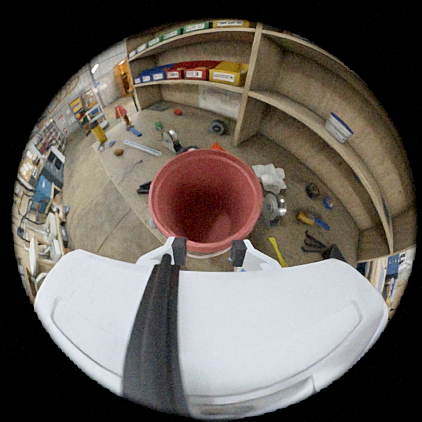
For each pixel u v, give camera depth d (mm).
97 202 1299
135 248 1163
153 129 512
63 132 1676
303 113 216
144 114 590
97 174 1459
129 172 414
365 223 344
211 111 585
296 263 338
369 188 160
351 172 299
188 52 208
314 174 472
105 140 490
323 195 436
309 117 212
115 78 1781
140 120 559
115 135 513
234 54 182
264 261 75
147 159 437
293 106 226
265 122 459
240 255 90
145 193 384
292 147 471
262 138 518
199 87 451
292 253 348
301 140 406
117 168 421
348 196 381
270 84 249
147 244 1188
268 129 482
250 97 264
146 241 1197
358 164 178
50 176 865
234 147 476
